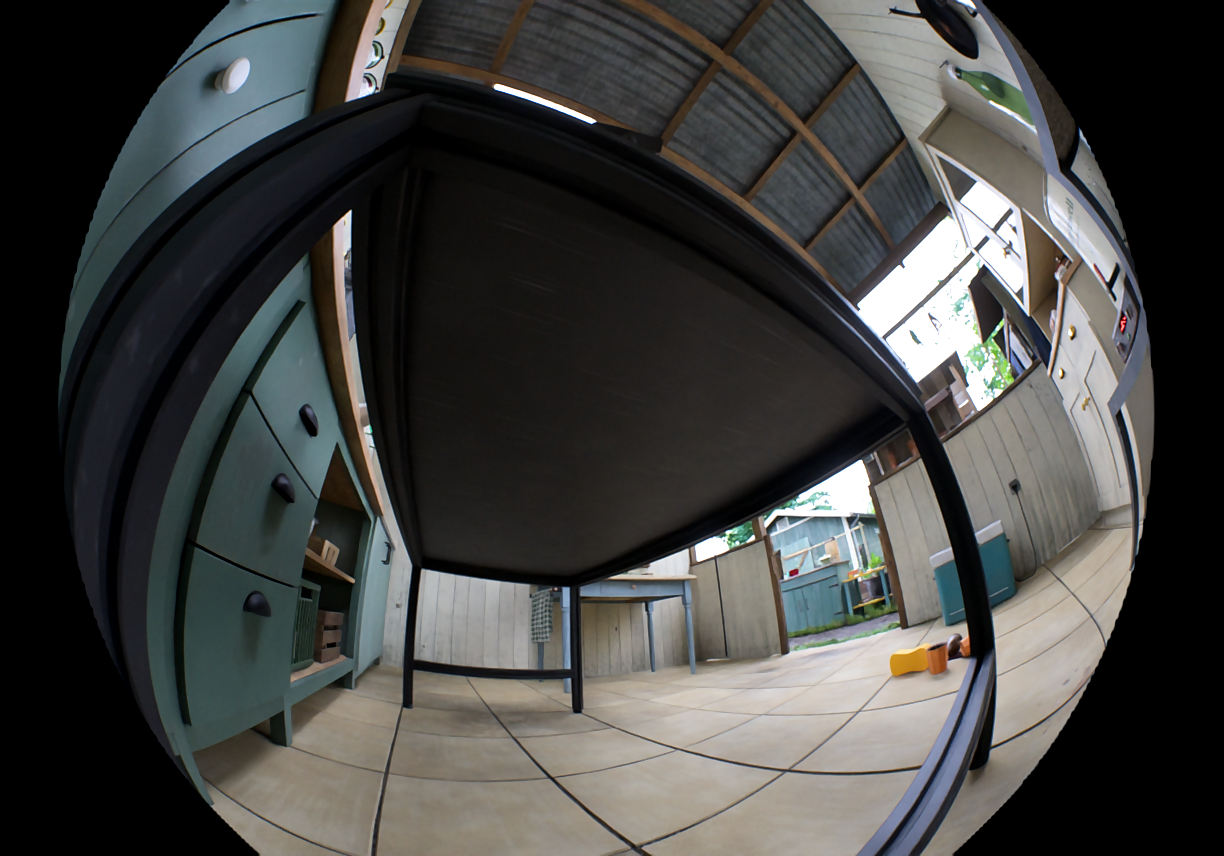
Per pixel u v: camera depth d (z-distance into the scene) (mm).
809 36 852
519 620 2346
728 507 807
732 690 1346
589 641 2498
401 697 1030
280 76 109
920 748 236
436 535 962
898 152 1302
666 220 216
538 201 193
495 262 272
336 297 470
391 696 999
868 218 1843
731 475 648
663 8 848
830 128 1316
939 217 1497
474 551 1118
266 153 58
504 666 2084
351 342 1875
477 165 167
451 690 1407
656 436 513
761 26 866
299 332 409
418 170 182
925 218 1608
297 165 62
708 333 350
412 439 498
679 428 498
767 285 260
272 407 368
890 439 487
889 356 374
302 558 525
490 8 764
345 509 1352
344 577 1007
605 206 200
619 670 2451
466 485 641
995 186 473
